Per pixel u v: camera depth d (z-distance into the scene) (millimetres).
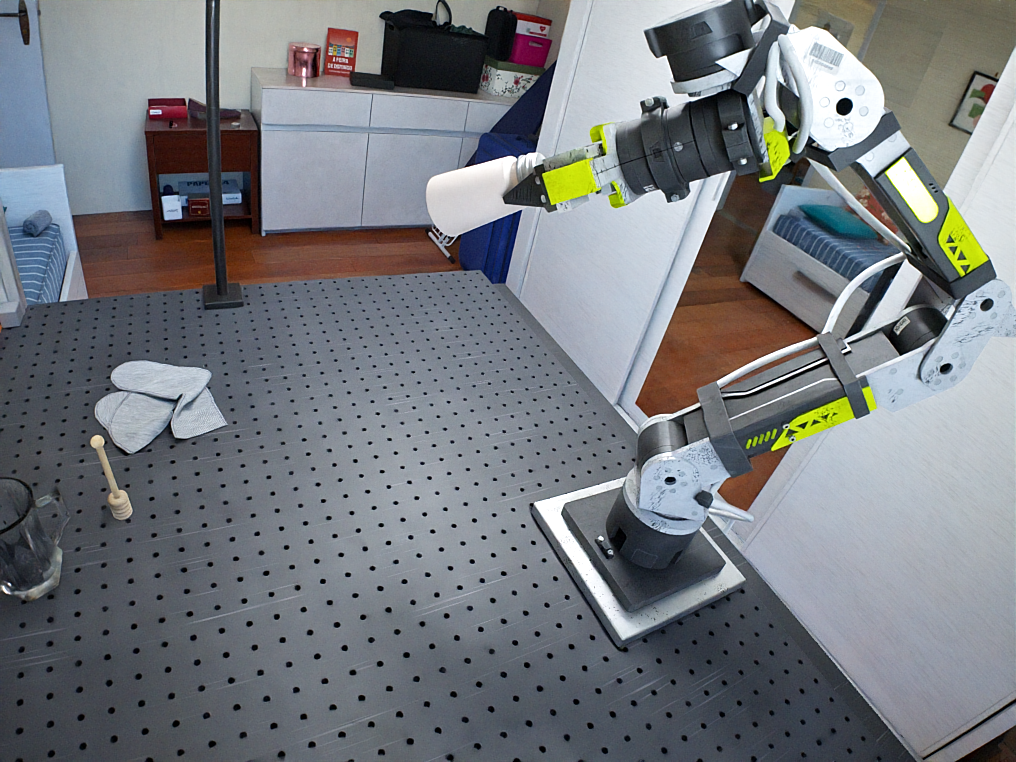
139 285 2224
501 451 750
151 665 438
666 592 588
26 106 2090
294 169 2628
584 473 750
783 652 586
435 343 913
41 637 424
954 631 1146
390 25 2788
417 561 591
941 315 461
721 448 517
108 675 420
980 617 1093
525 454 755
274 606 513
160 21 2273
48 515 518
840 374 474
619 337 2048
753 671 561
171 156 2354
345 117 2594
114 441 610
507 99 3020
